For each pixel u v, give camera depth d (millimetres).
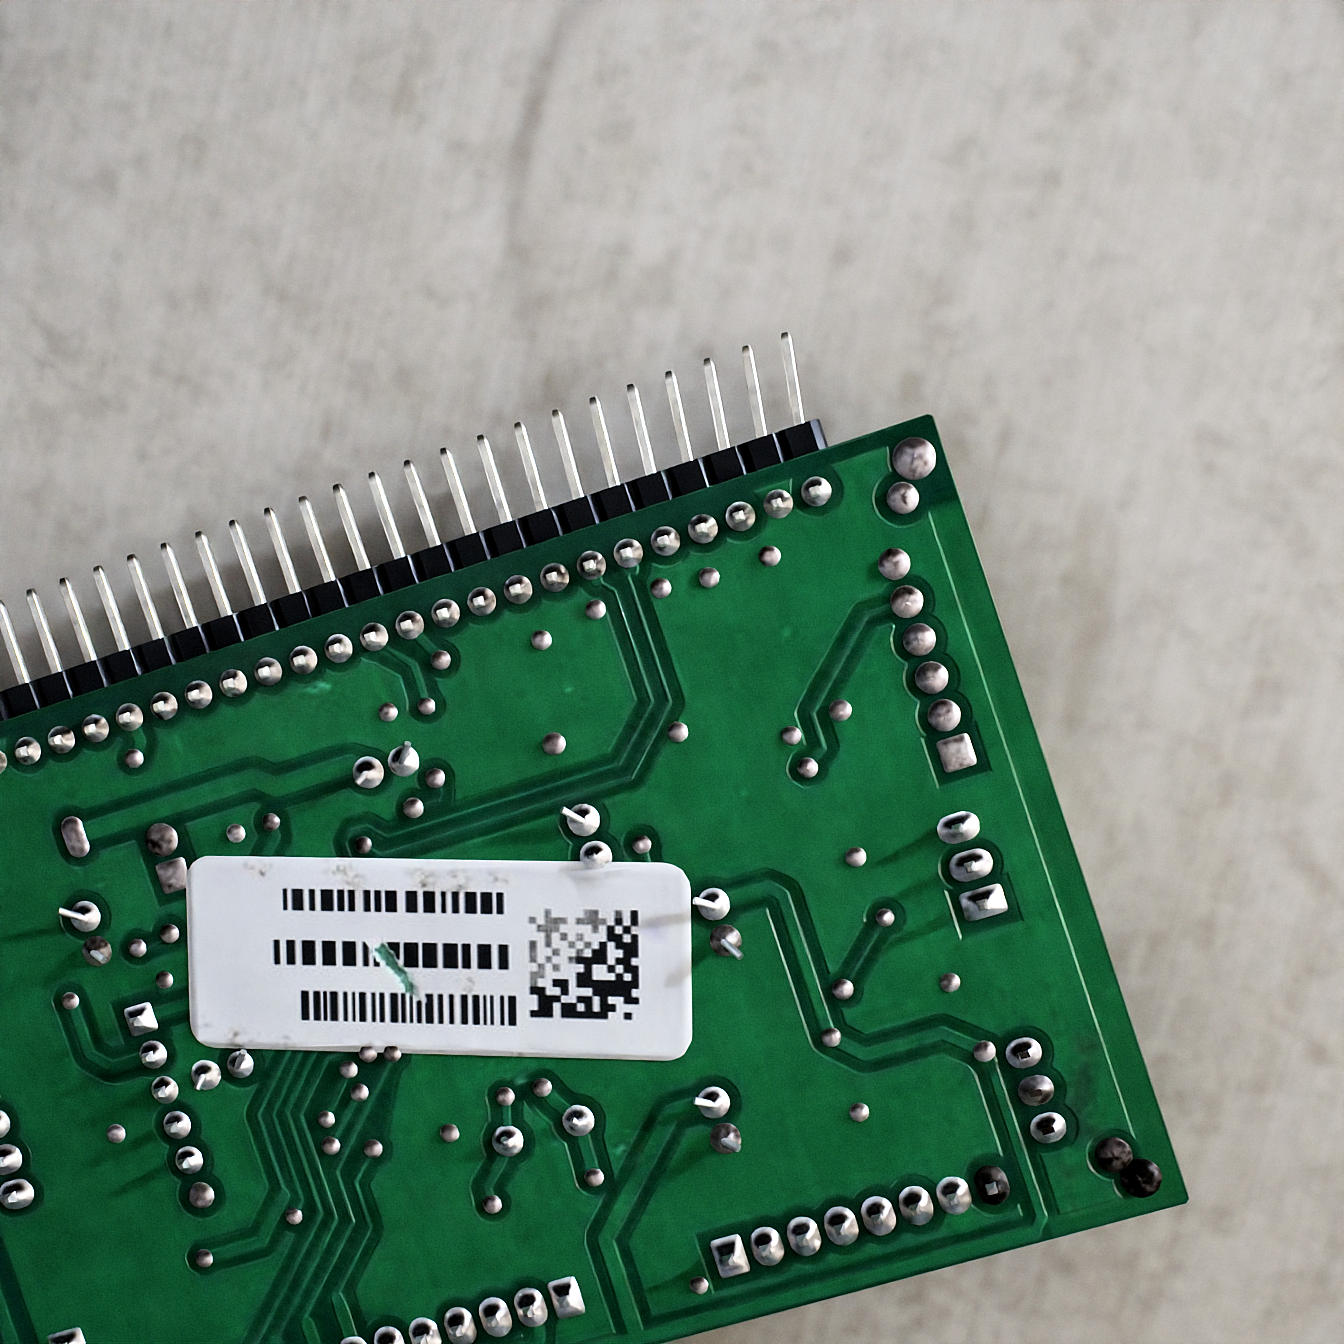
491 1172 152
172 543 161
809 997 148
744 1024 148
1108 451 151
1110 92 149
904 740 145
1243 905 152
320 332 158
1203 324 149
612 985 149
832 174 152
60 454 162
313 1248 154
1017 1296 156
